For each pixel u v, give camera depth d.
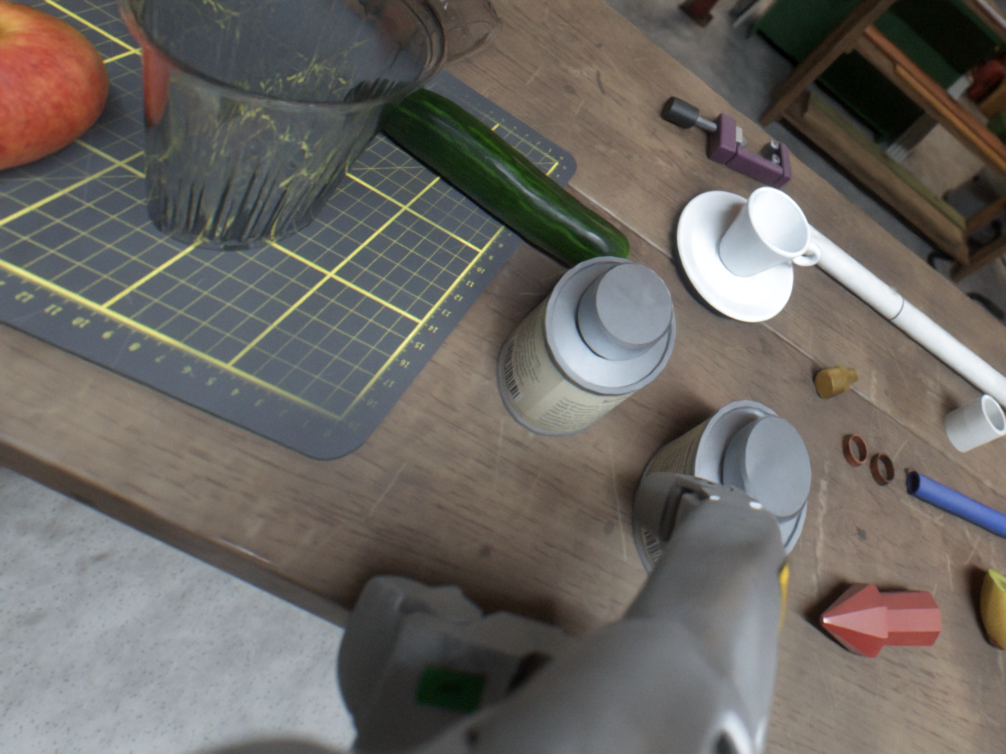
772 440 0.288
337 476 0.233
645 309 0.288
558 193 0.349
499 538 0.254
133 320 0.222
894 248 0.656
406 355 0.273
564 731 0.082
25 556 0.622
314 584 0.211
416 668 0.133
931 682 0.345
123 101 0.265
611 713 0.086
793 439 0.296
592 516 0.283
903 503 0.420
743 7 2.670
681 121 0.525
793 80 2.388
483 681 0.130
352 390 0.252
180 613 0.662
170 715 0.617
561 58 0.489
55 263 0.218
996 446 0.540
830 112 2.387
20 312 0.205
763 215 0.466
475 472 0.264
